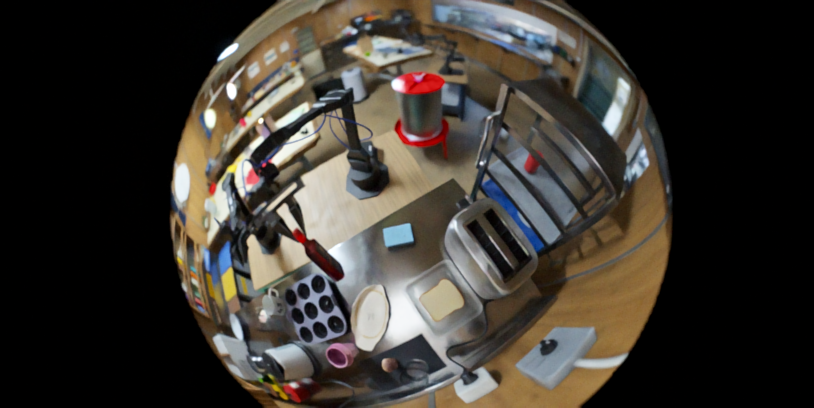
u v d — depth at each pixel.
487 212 0.510
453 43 1.376
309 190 0.859
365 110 2.403
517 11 1.211
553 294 0.520
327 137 2.217
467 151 1.978
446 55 1.946
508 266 0.440
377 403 0.337
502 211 0.490
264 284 0.649
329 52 2.866
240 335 0.412
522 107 2.377
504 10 1.390
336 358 0.422
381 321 0.543
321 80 2.437
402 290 0.594
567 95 0.425
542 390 0.129
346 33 2.762
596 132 0.344
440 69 1.823
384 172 0.864
